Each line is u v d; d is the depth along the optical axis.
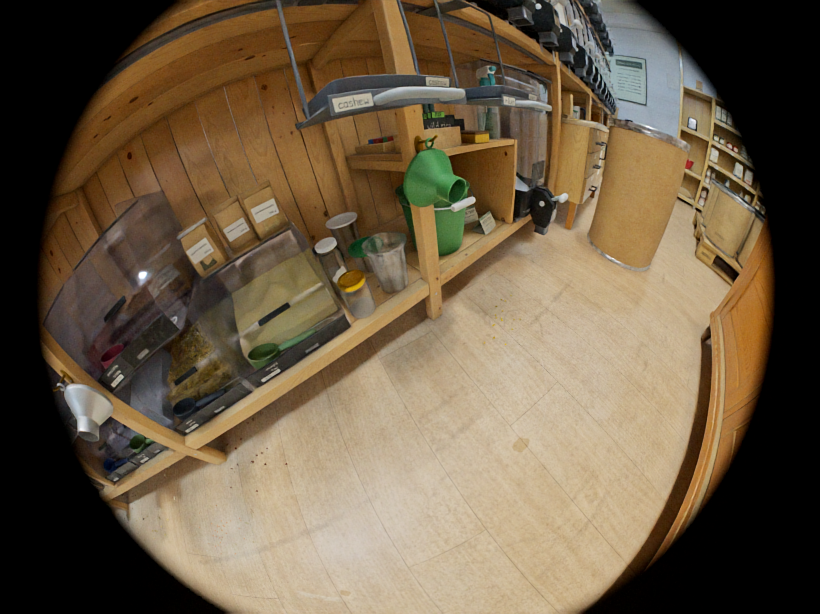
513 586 0.129
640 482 0.189
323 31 0.262
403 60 0.255
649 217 0.520
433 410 0.503
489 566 0.188
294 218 0.701
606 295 0.640
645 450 0.240
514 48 0.417
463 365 0.583
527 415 0.438
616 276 0.694
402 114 0.326
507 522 0.261
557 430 0.386
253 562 0.173
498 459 0.378
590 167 0.754
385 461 0.420
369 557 0.236
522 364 0.545
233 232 0.456
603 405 0.384
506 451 0.388
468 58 0.606
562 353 0.534
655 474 0.177
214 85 0.278
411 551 0.246
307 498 0.348
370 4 0.178
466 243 0.728
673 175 0.352
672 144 0.284
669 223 0.937
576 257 0.830
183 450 0.286
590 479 0.265
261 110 0.439
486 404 0.487
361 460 0.426
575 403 0.419
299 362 0.472
